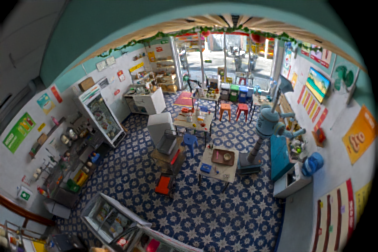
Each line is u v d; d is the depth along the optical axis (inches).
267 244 44.11
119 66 137.94
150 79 190.68
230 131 123.87
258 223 58.28
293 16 4.17
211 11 11.51
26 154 54.43
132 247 45.63
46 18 8.47
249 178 84.96
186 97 187.20
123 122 171.37
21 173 47.45
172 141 89.70
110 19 12.66
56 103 79.27
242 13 10.56
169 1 8.93
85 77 101.13
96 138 110.41
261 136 59.74
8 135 35.47
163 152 82.37
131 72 158.88
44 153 73.53
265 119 52.13
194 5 8.59
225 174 63.42
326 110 30.91
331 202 14.97
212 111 152.34
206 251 54.90
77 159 91.96
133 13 11.31
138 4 9.98
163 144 89.31
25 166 52.64
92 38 16.66
